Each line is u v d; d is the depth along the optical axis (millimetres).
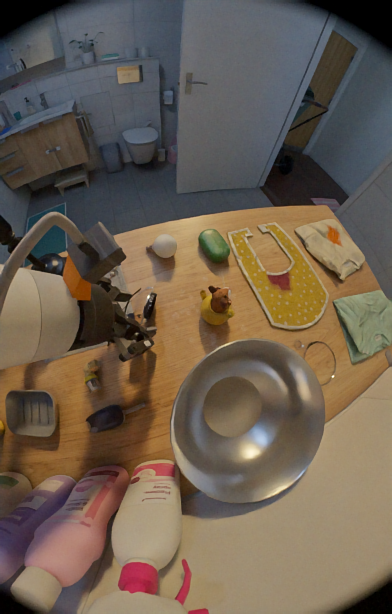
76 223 1477
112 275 353
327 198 1985
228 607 51
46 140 975
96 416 267
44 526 99
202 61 583
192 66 609
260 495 170
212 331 341
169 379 308
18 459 227
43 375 287
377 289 423
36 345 101
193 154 1278
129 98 1134
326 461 204
